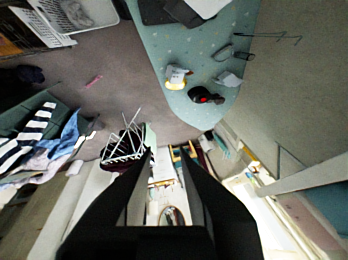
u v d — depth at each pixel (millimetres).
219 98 448
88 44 1022
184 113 558
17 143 753
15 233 1950
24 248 1788
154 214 1850
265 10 312
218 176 2119
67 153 1002
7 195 1848
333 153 281
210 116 610
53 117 1078
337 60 220
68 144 1022
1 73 1002
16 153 731
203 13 152
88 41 1006
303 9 240
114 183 70
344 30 200
